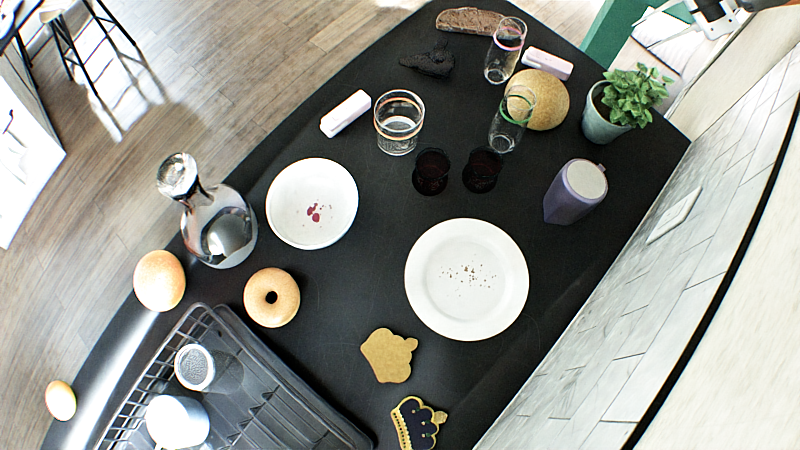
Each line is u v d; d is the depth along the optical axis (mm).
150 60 1836
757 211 418
